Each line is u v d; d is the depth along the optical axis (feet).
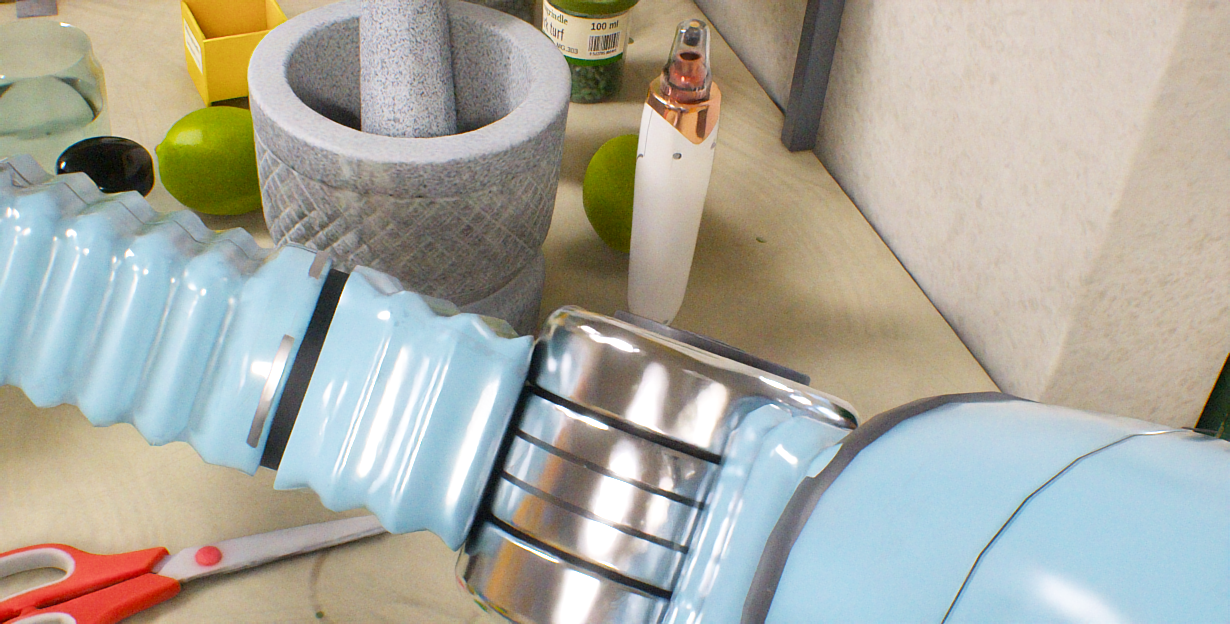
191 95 3.168
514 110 2.340
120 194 1.484
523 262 2.487
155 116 3.099
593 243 2.915
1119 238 2.436
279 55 2.396
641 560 1.294
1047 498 0.958
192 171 2.736
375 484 1.380
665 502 1.295
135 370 1.390
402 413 1.380
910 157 2.920
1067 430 1.034
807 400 1.324
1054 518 0.940
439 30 2.443
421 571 2.277
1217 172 2.417
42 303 1.371
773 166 3.167
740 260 2.918
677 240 2.566
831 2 2.992
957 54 2.715
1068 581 0.897
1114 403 2.730
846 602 1.037
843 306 2.842
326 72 2.515
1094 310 2.534
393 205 2.278
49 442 2.401
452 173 2.253
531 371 1.402
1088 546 0.907
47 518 2.285
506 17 2.552
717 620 1.192
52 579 2.201
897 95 2.928
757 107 3.334
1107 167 2.379
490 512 1.386
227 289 1.383
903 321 2.825
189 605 2.190
